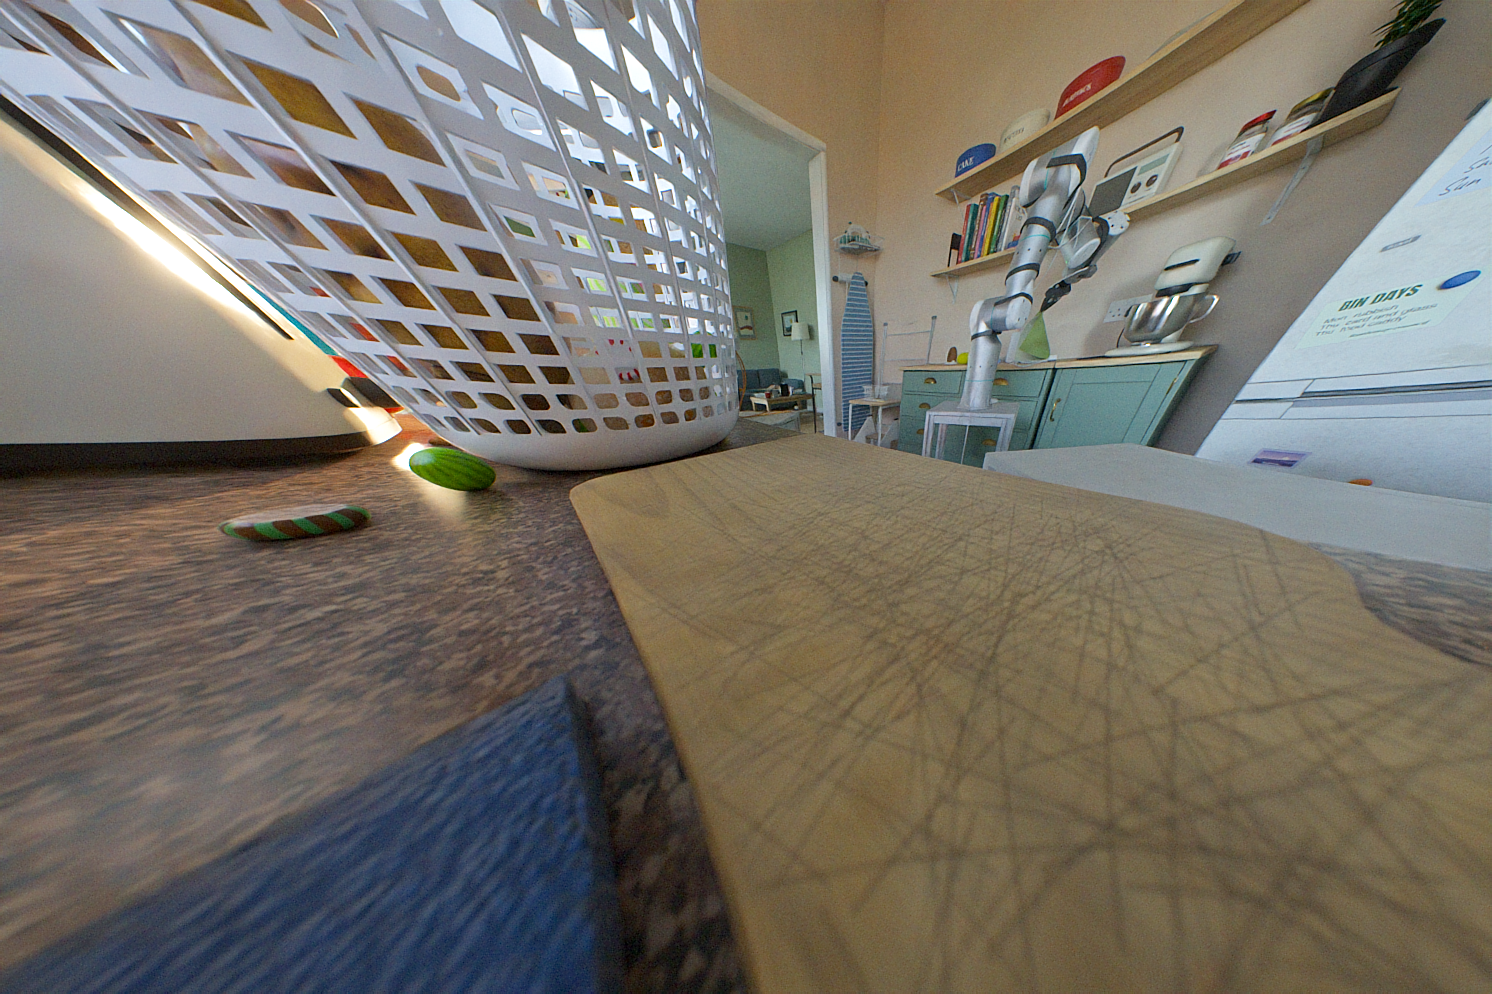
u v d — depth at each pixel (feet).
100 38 0.678
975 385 4.645
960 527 0.363
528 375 0.636
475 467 0.648
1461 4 4.107
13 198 0.687
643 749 0.223
